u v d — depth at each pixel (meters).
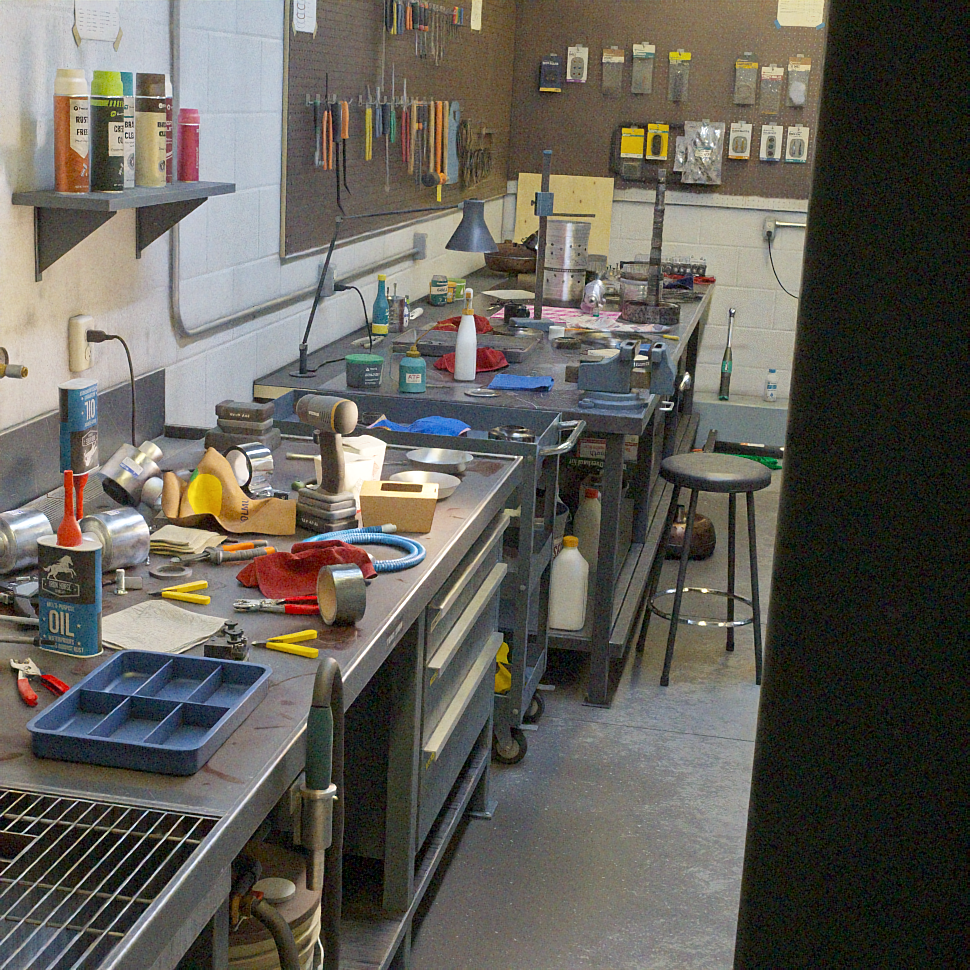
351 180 5.283
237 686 2.224
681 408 7.991
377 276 5.817
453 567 2.983
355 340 5.409
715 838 3.803
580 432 4.101
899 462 0.182
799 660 0.190
